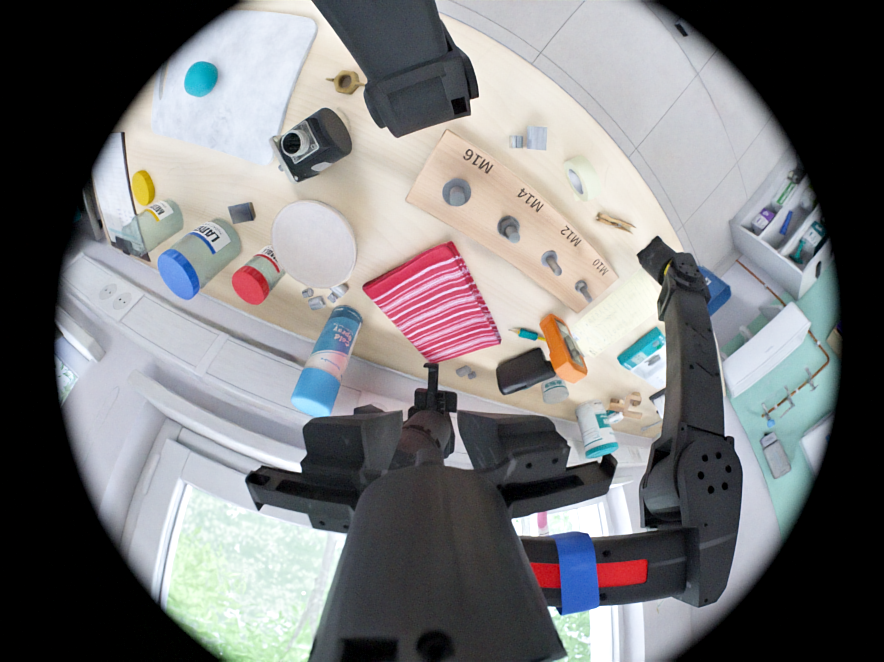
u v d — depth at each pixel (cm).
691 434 11.8
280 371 36.1
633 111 54.0
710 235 85.6
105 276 17.1
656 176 72.4
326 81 15.2
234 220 25.4
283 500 6.8
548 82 15.6
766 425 50.4
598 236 29.3
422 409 28.8
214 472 25.7
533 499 7.6
